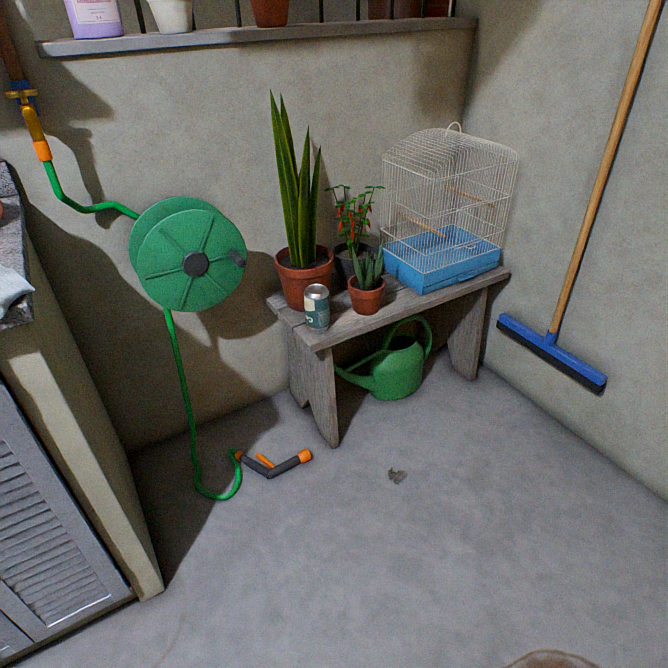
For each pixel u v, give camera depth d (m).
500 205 1.467
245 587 1.128
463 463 1.414
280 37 1.067
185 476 1.397
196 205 1.139
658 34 0.951
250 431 1.538
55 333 0.880
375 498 1.323
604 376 1.293
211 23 3.368
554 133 1.229
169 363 1.379
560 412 1.525
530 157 1.316
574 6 1.077
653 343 1.178
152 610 1.088
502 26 1.256
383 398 1.632
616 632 1.025
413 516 1.274
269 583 1.135
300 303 1.283
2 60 0.846
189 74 1.020
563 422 1.527
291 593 1.115
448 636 1.031
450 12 1.389
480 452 1.447
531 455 1.432
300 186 1.110
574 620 1.049
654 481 1.299
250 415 1.596
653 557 1.161
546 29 1.154
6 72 0.857
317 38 1.123
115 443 1.246
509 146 1.366
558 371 1.478
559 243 1.325
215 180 1.172
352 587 1.123
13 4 0.814
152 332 1.298
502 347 1.666
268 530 1.250
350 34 1.148
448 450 1.456
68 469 0.800
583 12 1.065
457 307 1.638
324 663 0.993
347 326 1.250
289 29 1.068
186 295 1.136
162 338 1.324
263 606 1.092
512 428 1.523
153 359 1.343
